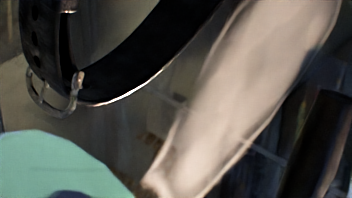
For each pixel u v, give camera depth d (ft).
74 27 3.156
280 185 1.250
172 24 0.699
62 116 0.623
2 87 2.962
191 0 0.702
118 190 0.173
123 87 0.665
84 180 0.165
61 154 0.165
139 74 0.676
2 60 2.734
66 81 0.660
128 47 0.700
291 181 1.226
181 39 0.687
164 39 0.694
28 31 0.600
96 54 3.258
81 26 3.190
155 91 3.134
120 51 0.699
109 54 0.699
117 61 0.691
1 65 2.904
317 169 1.204
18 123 3.134
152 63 0.682
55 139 0.166
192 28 0.689
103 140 3.681
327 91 1.215
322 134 1.193
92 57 3.288
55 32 0.576
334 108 1.183
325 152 1.198
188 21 0.694
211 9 0.689
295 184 1.220
